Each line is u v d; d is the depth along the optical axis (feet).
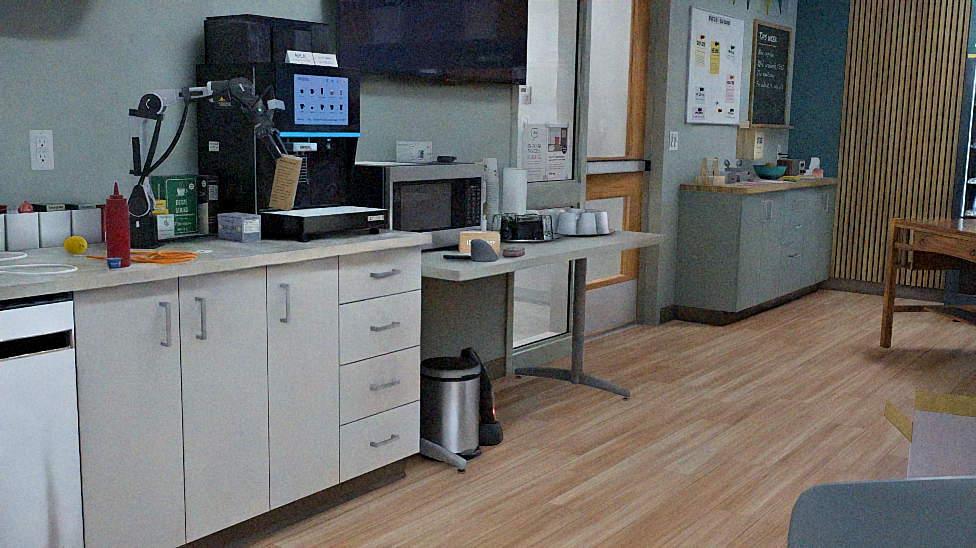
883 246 24.241
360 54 12.091
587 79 17.012
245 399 9.012
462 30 13.644
